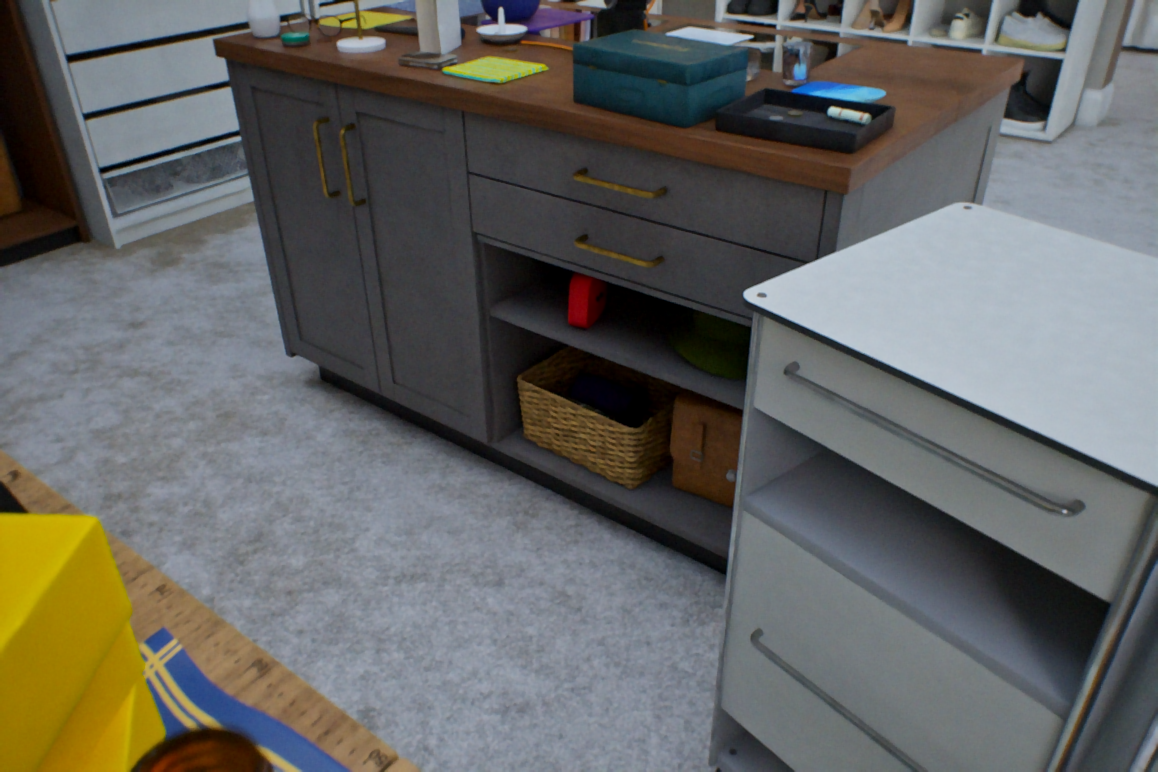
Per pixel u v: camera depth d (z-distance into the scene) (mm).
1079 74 4257
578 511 2050
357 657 1701
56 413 2413
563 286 1988
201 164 3537
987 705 934
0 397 2484
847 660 1078
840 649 1081
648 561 1910
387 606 1810
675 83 1392
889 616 999
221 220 3561
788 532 1081
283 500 2095
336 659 1697
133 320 2857
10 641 322
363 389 2428
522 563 1909
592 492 1950
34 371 2599
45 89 3139
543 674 1662
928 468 889
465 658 1696
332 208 2067
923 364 855
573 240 1648
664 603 1808
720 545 1789
